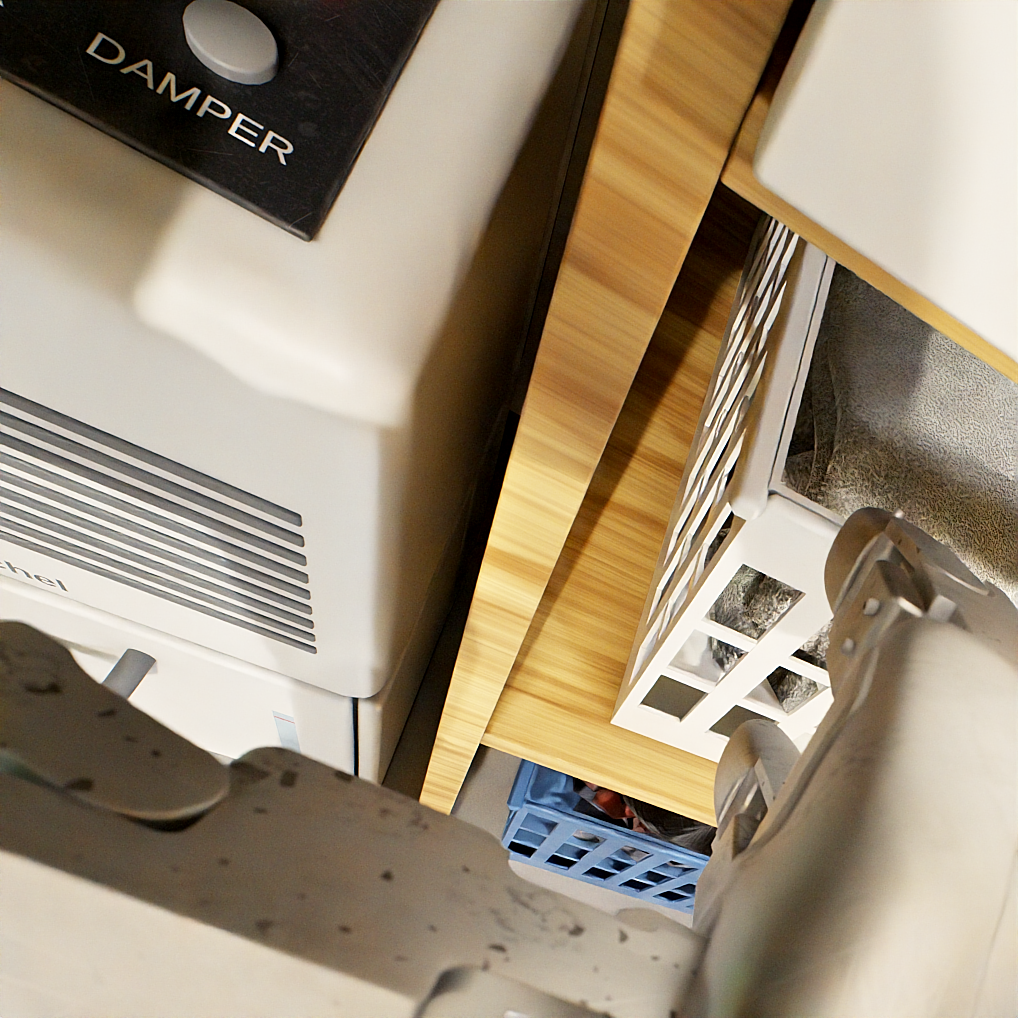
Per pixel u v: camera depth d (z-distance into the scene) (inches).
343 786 3.06
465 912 2.88
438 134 10.75
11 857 2.26
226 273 9.39
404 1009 2.54
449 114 10.86
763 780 7.38
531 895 3.10
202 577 15.04
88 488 12.95
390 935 2.66
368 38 10.39
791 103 4.10
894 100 3.99
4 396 11.18
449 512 18.99
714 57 4.60
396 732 26.40
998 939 2.79
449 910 2.86
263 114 9.67
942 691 3.56
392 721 23.72
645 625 16.70
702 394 19.66
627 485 18.40
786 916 2.75
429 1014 2.84
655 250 5.73
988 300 4.82
